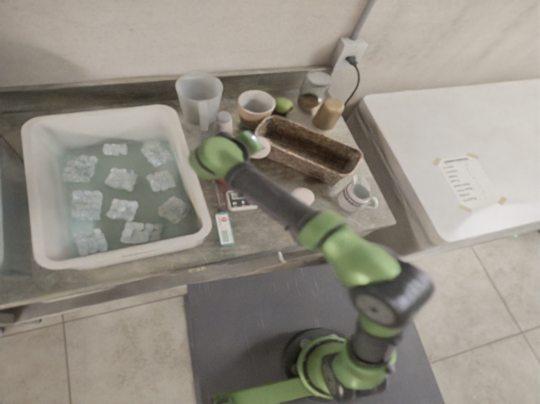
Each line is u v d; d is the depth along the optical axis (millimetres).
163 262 887
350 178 1099
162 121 940
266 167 1065
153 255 873
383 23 1066
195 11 863
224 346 805
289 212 448
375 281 400
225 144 520
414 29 1127
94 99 1030
